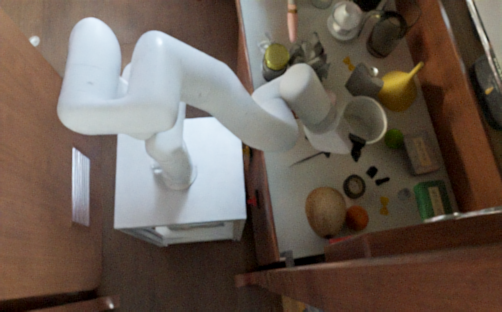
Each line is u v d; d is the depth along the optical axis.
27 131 1.124
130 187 1.058
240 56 1.368
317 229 0.832
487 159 0.808
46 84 1.291
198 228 1.596
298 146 0.968
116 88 0.540
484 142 0.811
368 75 0.907
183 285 1.662
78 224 1.427
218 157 1.093
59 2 2.119
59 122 1.365
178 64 0.510
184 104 0.840
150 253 1.701
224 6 2.143
